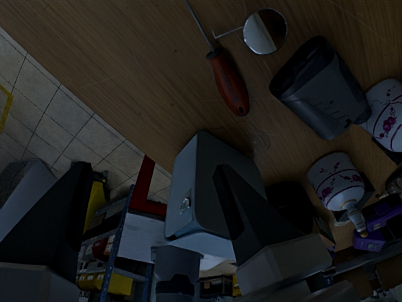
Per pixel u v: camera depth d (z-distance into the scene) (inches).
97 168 62.35
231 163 8.95
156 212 17.96
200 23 6.21
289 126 9.17
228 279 159.32
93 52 6.73
